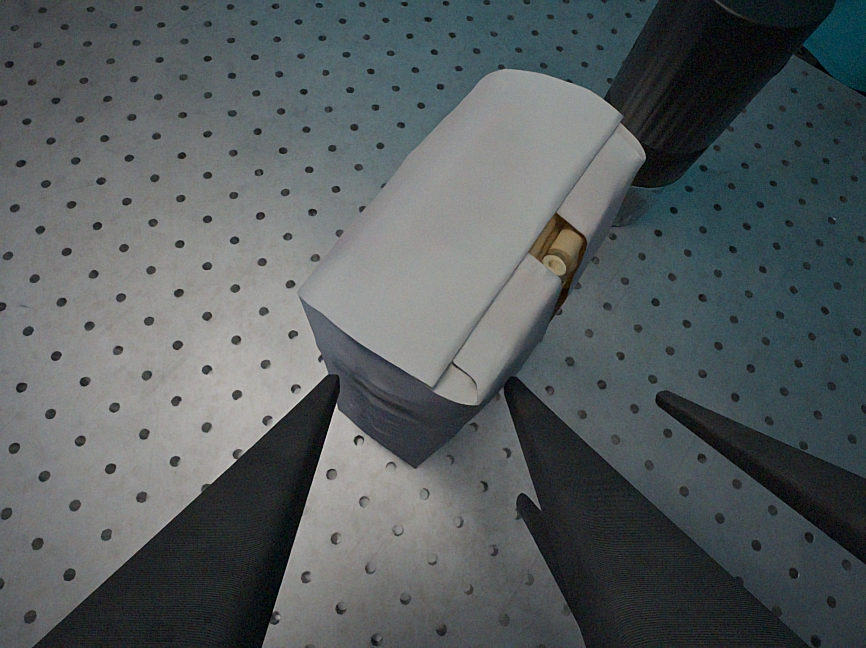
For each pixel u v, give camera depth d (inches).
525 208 5.34
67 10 15.98
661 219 15.18
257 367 12.77
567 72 16.78
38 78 15.07
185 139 14.78
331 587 11.30
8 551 11.03
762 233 15.31
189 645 2.55
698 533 12.30
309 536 11.60
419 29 16.88
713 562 3.21
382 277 5.15
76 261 13.31
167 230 13.80
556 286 5.26
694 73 9.78
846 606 12.02
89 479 11.63
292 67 15.95
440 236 5.25
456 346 4.87
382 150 15.20
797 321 14.42
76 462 11.72
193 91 15.35
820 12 8.80
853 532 5.40
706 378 13.63
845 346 14.28
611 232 14.89
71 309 12.88
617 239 14.83
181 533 3.34
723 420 6.59
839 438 13.38
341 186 14.68
